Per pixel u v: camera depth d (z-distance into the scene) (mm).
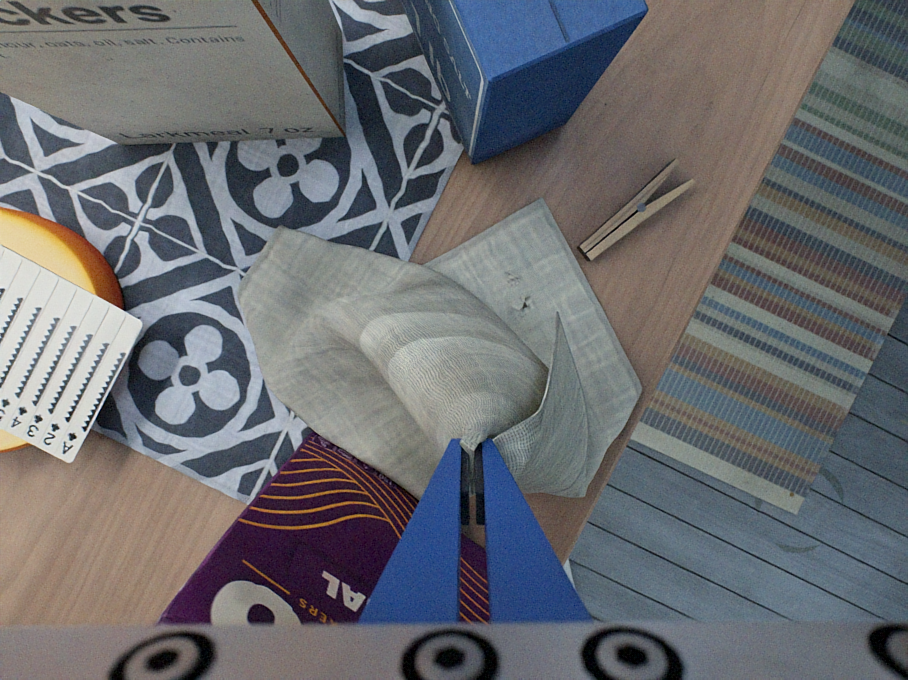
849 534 1322
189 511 377
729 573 1324
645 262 371
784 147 1265
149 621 381
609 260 371
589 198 369
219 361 370
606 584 1322
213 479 374
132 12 193
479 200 368
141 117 306
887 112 1264
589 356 372
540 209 367
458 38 235
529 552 115
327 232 366
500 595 102
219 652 54
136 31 207
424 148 364
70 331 336
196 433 372
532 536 121
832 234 1277
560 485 318
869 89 1260
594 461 366
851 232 1278
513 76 219
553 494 357
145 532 377
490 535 121
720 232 371
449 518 129
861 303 1287
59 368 337
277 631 56
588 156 367
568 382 278
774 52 365
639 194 358
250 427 372
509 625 57
